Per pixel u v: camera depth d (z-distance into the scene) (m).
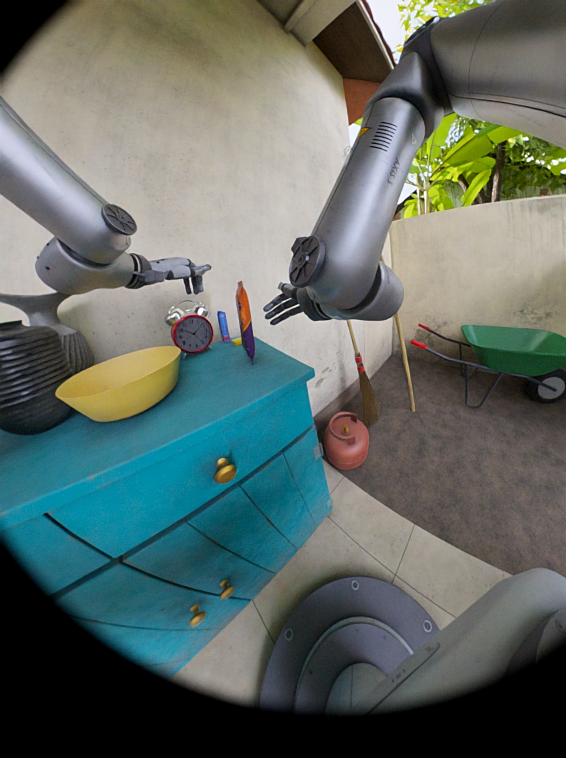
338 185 0.109
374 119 0.093
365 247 0.108
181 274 0.252
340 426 0.748
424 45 0.052
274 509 0.226
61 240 0.055
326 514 0.392
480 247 1.165
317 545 0.318
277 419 0.248
